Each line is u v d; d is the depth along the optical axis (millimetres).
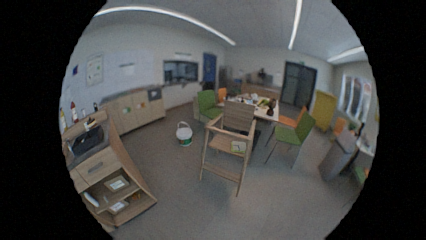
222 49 4405
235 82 4638
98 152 188
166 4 811
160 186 823
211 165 891
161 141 1579
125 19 613
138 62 1654
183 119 2452
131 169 479
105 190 226
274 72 3711
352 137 363
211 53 3853
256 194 827
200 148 1535
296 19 718
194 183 956
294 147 1530
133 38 1212
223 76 4987
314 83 2785
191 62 3217
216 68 4496
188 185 919
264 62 3793
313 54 2118
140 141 1469
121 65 1281
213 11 1358
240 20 1698
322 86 2503
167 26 1802
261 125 2355
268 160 1306
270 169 1144
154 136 1681
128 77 1568
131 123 1577
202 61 3589
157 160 1175
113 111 1150
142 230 239
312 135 1871
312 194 581
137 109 1651
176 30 2109
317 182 706
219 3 1045
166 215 524
